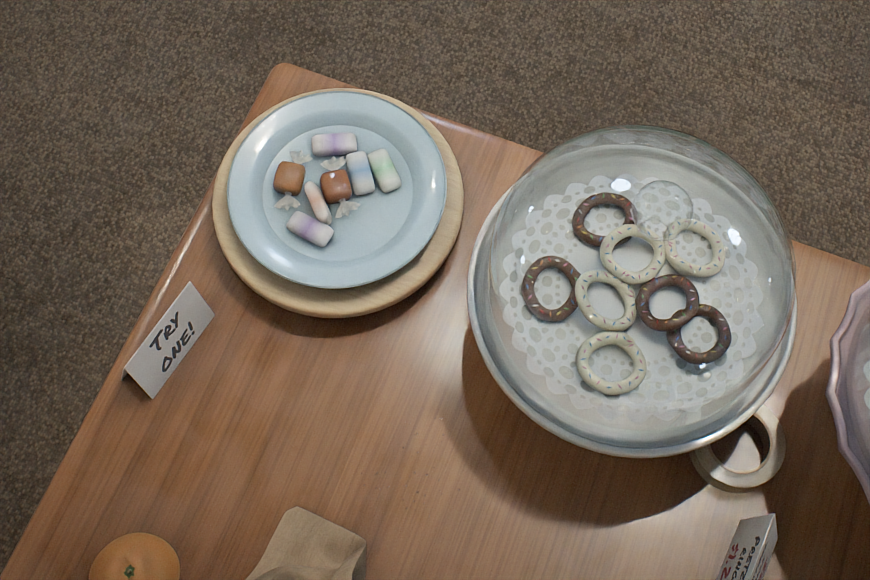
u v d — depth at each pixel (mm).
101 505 833
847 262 935
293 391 873
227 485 842
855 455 757
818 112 1874
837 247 1773
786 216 1793
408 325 899
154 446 852
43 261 1718
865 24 1951
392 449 857
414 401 873
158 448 852
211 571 816
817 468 863
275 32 1903
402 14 1926
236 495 839
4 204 1755
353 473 849
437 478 850
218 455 851
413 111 949
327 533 816
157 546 782
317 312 873
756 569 796
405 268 889
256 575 809
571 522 839
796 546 838
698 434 799
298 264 874
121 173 1784
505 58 1897
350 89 956
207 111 1835
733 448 867
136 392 869
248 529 829
